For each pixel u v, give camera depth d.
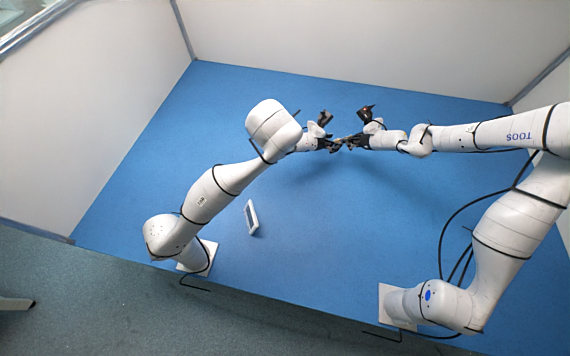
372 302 0.799
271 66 1.425
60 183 0.849
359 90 1.350
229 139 1.168
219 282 0.833
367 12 1.068
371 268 0.855
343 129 1.199
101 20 0.881
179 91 1.351
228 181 0.491
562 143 0.383
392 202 0.990
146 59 1.131
